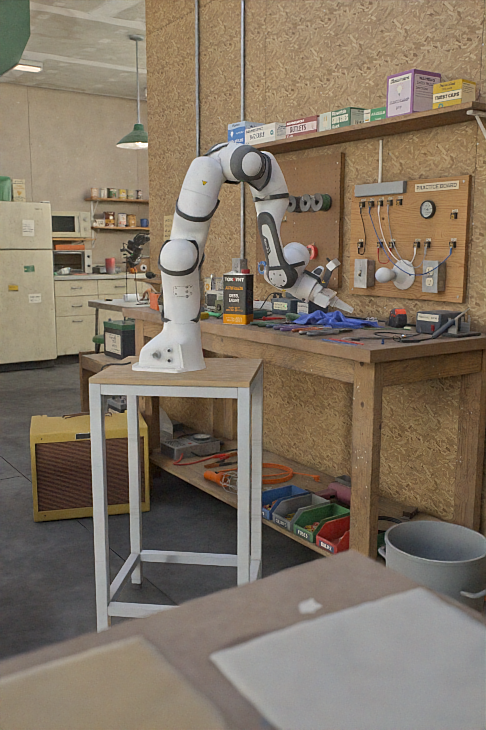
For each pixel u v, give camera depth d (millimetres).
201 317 2877
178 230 2110
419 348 2171
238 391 1952
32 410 5205
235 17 3487
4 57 3875
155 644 608
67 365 7161
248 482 1991
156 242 4378
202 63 3768
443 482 2672
